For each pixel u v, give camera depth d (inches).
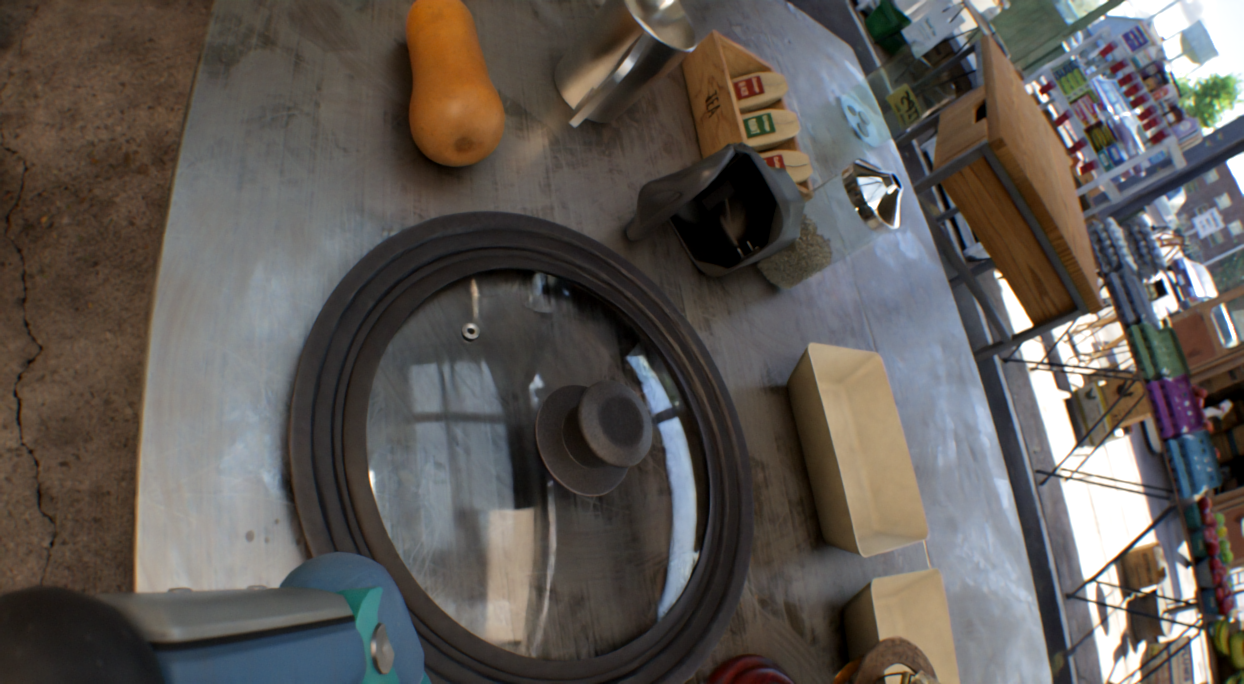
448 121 14.34
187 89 49.95
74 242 40.68
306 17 15.21
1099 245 121.96
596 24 18.00
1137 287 120.27
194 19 52.36
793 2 144.40
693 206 20.75
